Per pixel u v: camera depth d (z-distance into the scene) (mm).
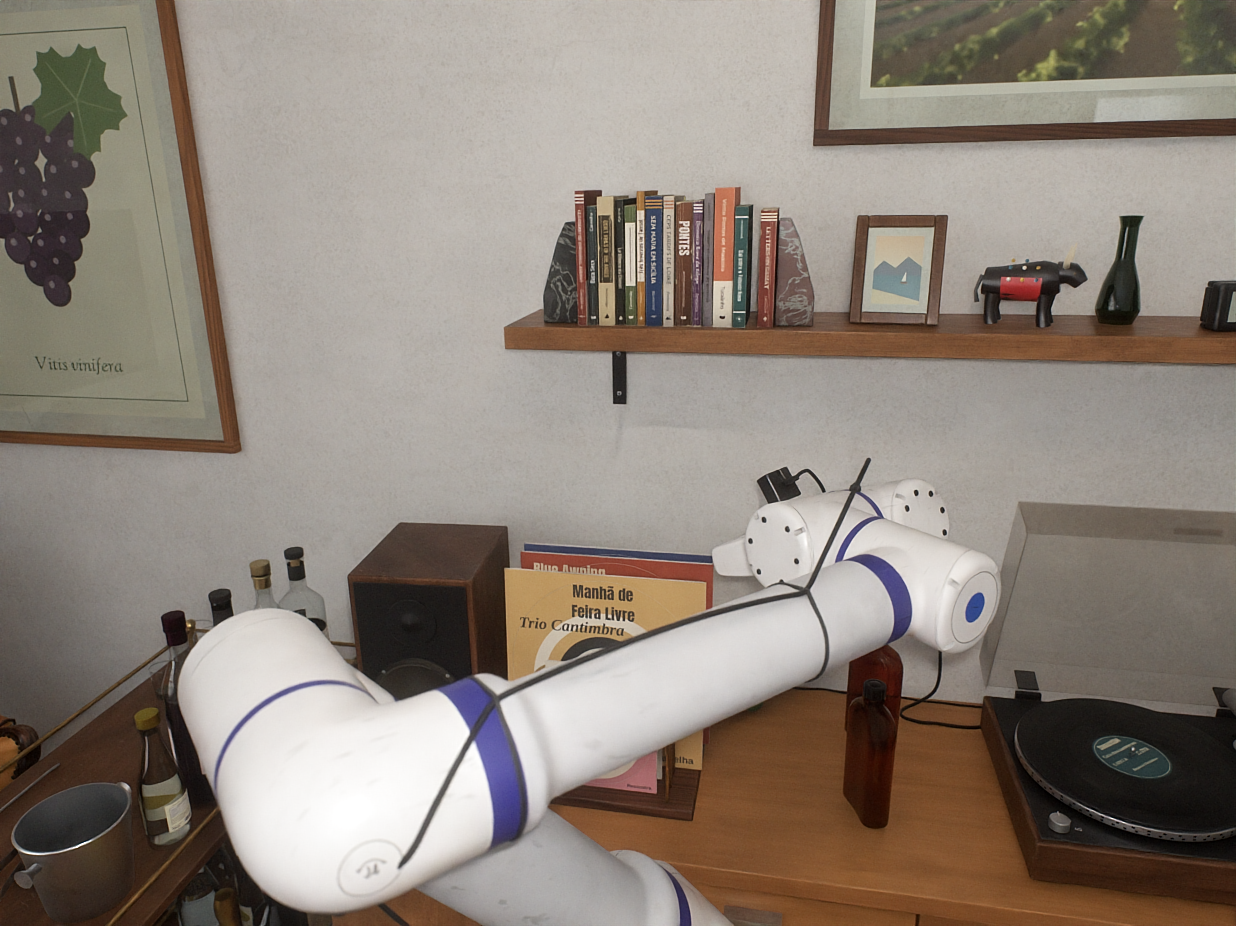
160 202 1597
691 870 1213
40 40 1551
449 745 551
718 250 1262
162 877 1207
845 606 757
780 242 1256
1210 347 1149
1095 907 1129
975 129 1284
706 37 1341
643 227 1275
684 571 1377
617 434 1562
